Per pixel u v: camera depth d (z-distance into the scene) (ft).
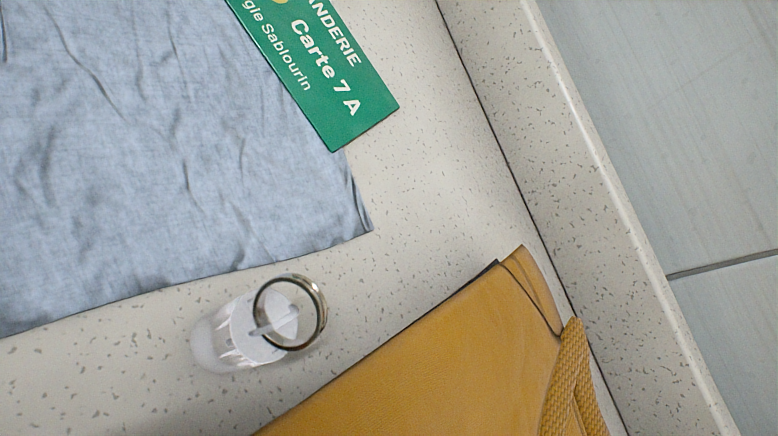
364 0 0.901
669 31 0.858
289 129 0.699
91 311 0.490
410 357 0.550
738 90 0.807
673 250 0.917
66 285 0.481
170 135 0.596
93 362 0.477
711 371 0.909
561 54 0.991
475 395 0.593
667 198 0.908
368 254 0.712
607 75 0.940
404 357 0.545
